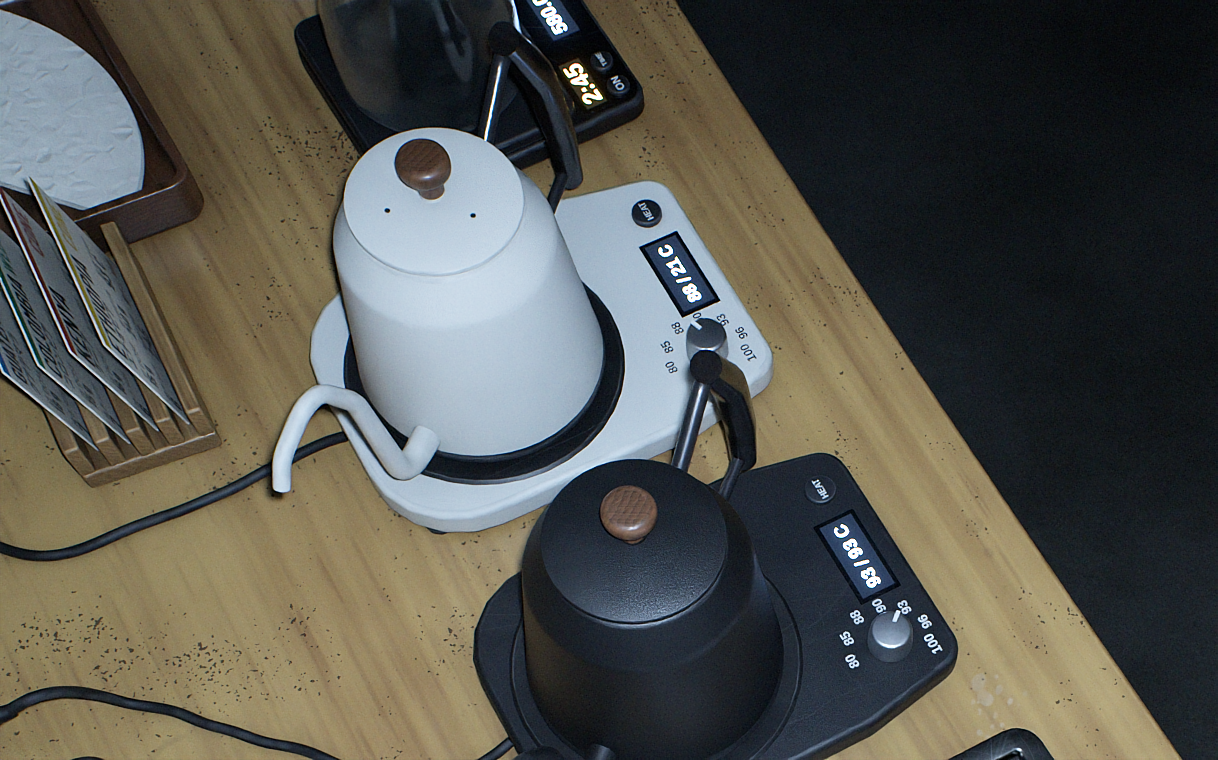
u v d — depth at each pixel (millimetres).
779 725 809
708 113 980
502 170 775
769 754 805
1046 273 2050
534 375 818
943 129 2129
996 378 1992
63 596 852
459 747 826
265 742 819
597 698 736
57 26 978
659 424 875
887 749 831
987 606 863
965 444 901
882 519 881
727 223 952
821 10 2195
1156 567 1898
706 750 784
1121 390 1988
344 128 952
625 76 964
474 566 865
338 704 833
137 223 920
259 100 973
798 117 2131
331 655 843
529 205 782
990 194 2093
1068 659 852
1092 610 1876
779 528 853
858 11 2196
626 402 879
